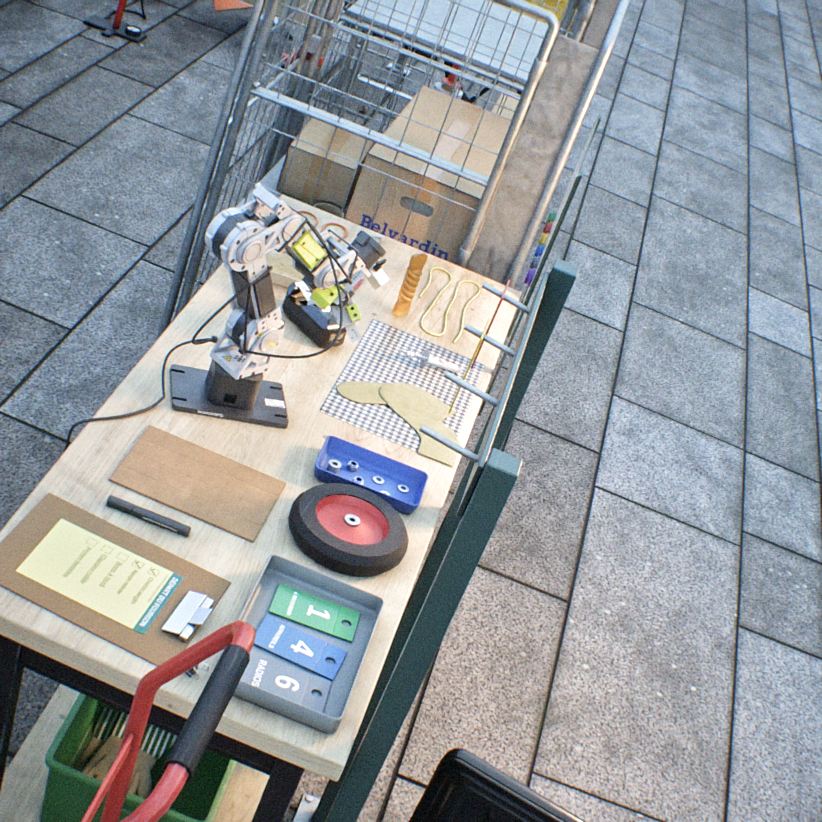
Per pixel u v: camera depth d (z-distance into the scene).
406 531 2.336
